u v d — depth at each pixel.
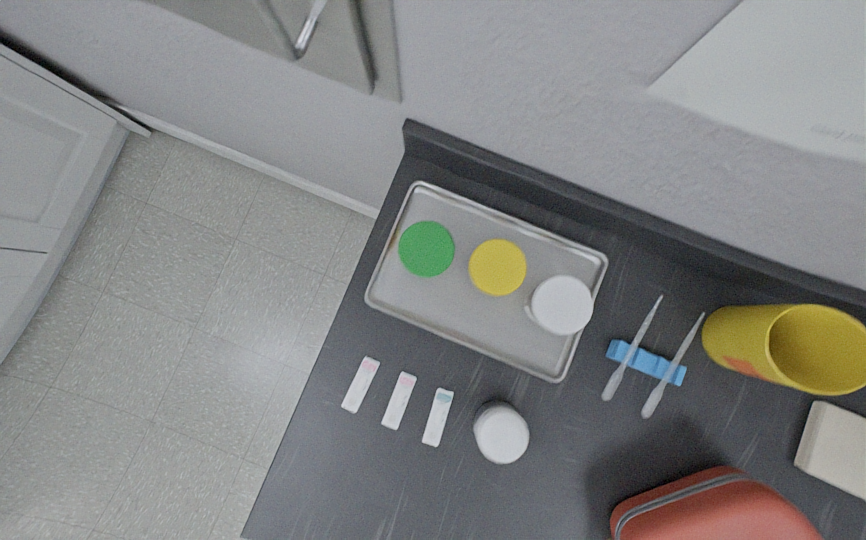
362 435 0.637
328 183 1.334
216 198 1.572
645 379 0.643
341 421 0.638
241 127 1.062
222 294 1.548
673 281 0.653
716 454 0.636
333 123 0.739
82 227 1.563
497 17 0.331
